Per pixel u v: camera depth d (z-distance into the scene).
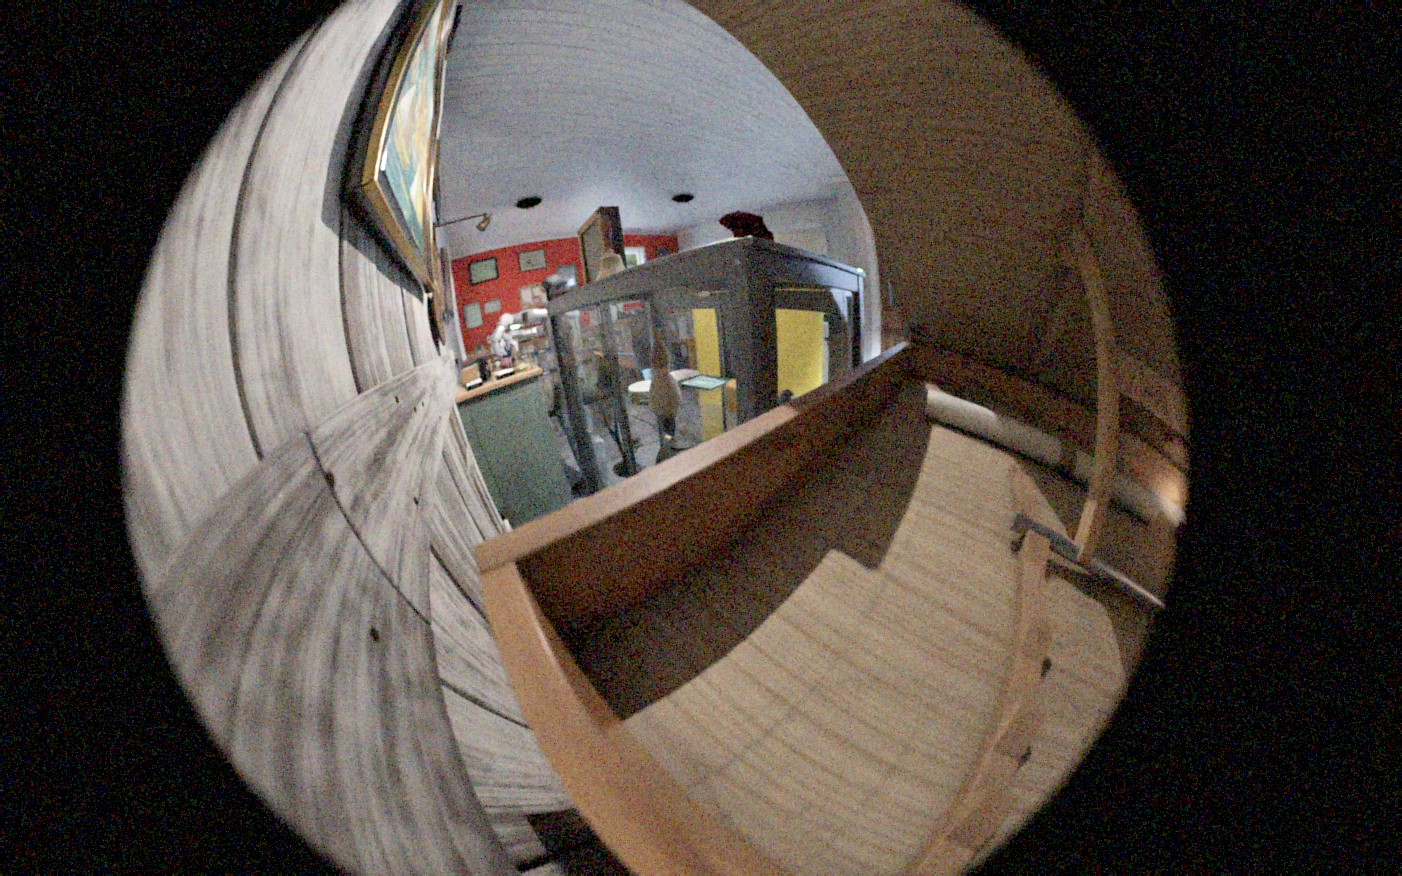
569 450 2.482
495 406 1.252
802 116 1.001
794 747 0.063
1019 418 0.234
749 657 0.117
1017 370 0.238
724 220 0.394
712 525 0.173
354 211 0.105
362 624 0.056
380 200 0.117
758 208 3.744
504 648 0.067
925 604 0.102
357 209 0.103
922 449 0.245
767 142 1.559
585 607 0.135
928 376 0.465
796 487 0.230
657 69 0.661
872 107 0.081
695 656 0.124
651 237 5.346
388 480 0.152
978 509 0.141
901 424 0.306
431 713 0.058
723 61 0.549
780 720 0.079
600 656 0.128
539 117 0.988
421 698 0.061
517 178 1.847
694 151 1.883
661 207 3.722
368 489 0.116
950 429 0.267
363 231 0.141
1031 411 0.220
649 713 0.095
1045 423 0.184
